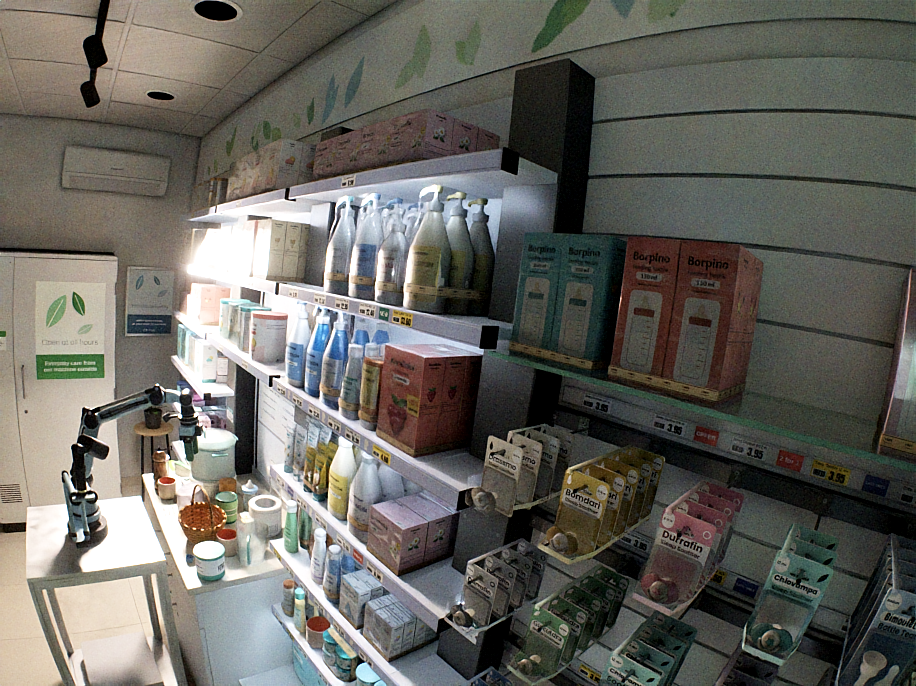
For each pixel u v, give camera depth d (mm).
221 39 1688
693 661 662
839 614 482
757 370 629
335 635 1261
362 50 1525
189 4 1367
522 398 866
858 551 482
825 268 545
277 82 2151
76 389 2580
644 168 767
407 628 1012
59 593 2013
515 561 771
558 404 921
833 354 539
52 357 2449
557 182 802
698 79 672
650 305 563
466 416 984
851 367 517
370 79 1478
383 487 1096
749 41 613
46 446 2477
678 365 535
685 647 535
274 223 1469
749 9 596
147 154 2988
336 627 1121
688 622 682
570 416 854
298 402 1236
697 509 506
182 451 2578
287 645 1596
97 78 1998
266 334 1548
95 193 2938
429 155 888
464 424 985
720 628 636
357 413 1090
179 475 2060
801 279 574
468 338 759
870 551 466
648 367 566
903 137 425
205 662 1375
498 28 1044
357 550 1025
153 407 3285
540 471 746
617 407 813
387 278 974
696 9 672
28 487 2405
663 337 550
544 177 774
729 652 615
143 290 3318
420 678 954
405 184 997
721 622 636
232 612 1425
